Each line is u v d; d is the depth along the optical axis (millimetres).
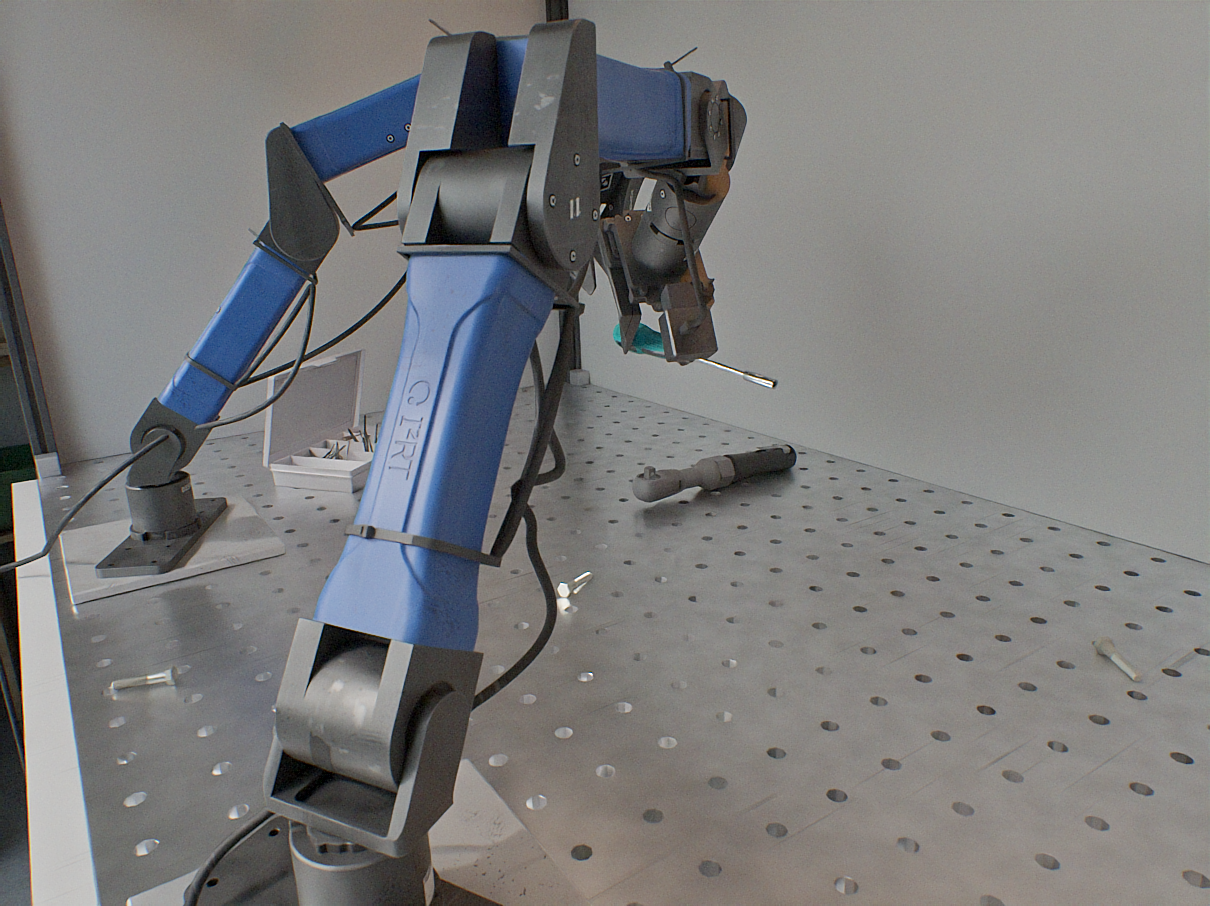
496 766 564
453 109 446
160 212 1258
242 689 663
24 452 2330
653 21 1329
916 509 982
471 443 417
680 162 672
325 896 382
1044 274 899
